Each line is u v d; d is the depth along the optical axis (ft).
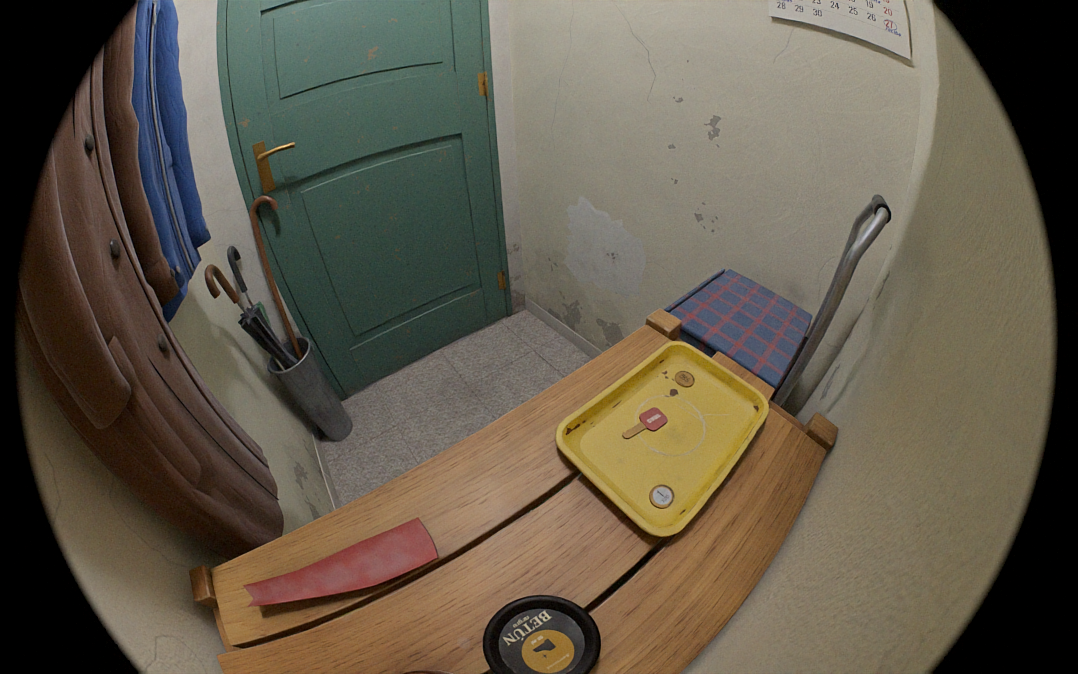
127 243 0.436
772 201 1.832
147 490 0.409
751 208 2.001
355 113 2.490
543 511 0.837
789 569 0.514
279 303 2.782
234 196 2.086
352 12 1.750
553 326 5.110
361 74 2.279
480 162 3.711
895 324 0.730
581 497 0.864
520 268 5.060
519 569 0.709
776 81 1.309
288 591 0.553
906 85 0.525
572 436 0.997
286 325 2.907
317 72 1.978
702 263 2.604
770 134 1.581
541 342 4.946
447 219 3.895
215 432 0.849
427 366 4.645
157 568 0.324
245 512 0.839
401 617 0.583
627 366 1.245
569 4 2.066
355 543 0.734
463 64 2.821
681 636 0.518
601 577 0.680
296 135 2.224
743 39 1.279
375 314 3.917
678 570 0.665
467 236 4.227
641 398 1.108
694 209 2.424
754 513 0.746
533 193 4.051
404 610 0.600
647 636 0.537
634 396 1.117
